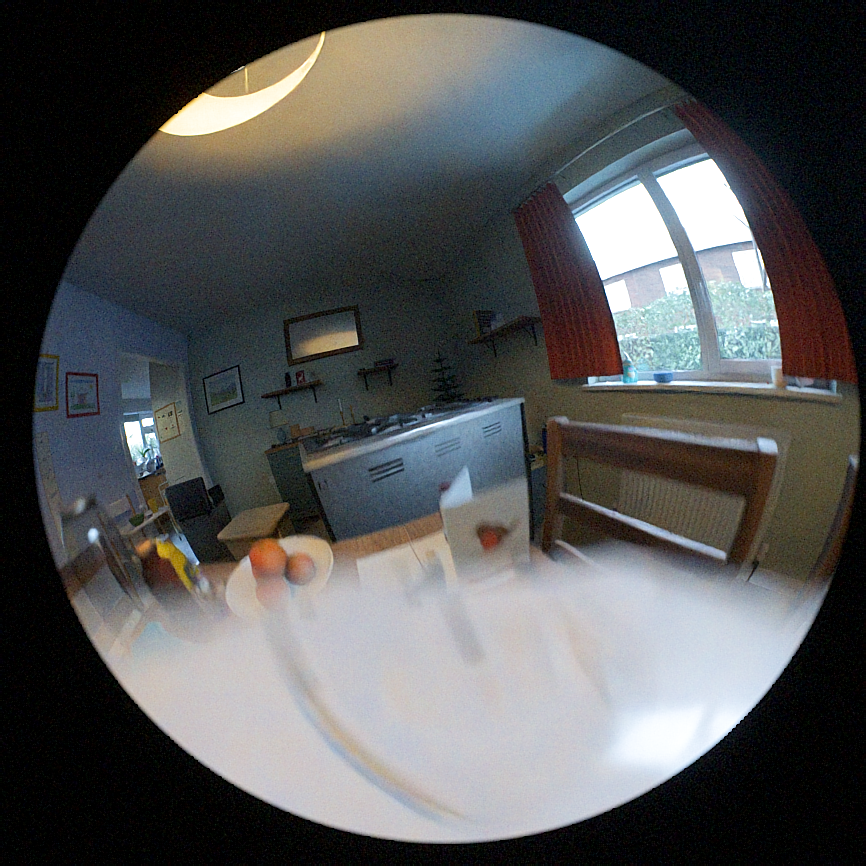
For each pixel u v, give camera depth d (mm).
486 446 995
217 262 896
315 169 602
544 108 303
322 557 343
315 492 578
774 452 72
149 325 803
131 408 1577
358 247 1569
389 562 354
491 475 1023
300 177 613
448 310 2633
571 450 402
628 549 945
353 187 859
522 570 91
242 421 1948
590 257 852
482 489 991
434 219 1404
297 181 633
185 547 1320
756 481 94
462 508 247
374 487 700
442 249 1913
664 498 780
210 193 336
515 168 841
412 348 2597
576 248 863
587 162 546
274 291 1735
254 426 2012
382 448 715
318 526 1906
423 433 771
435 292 2615
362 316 2341
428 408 1260
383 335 2457
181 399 1493
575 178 678
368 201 1035
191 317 1273
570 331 1128
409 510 777
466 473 330
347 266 1826
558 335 1224
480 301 1994
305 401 2220
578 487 1461
